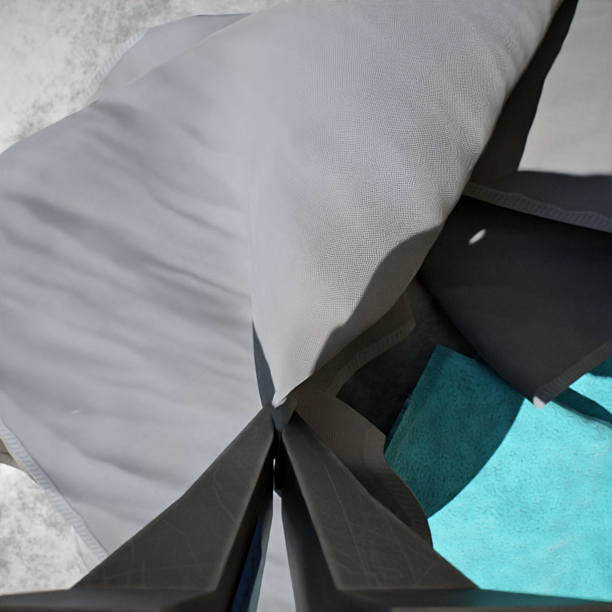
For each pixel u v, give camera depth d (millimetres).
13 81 186
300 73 150
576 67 174
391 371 193
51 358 173
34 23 185
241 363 176
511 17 148
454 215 187
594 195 171
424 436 183
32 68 186
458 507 187
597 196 170
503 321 180
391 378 194
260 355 131
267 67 160
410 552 75
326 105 143
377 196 130
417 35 145
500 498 186
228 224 180
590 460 183
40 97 187
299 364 114
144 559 73
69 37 185
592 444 181
